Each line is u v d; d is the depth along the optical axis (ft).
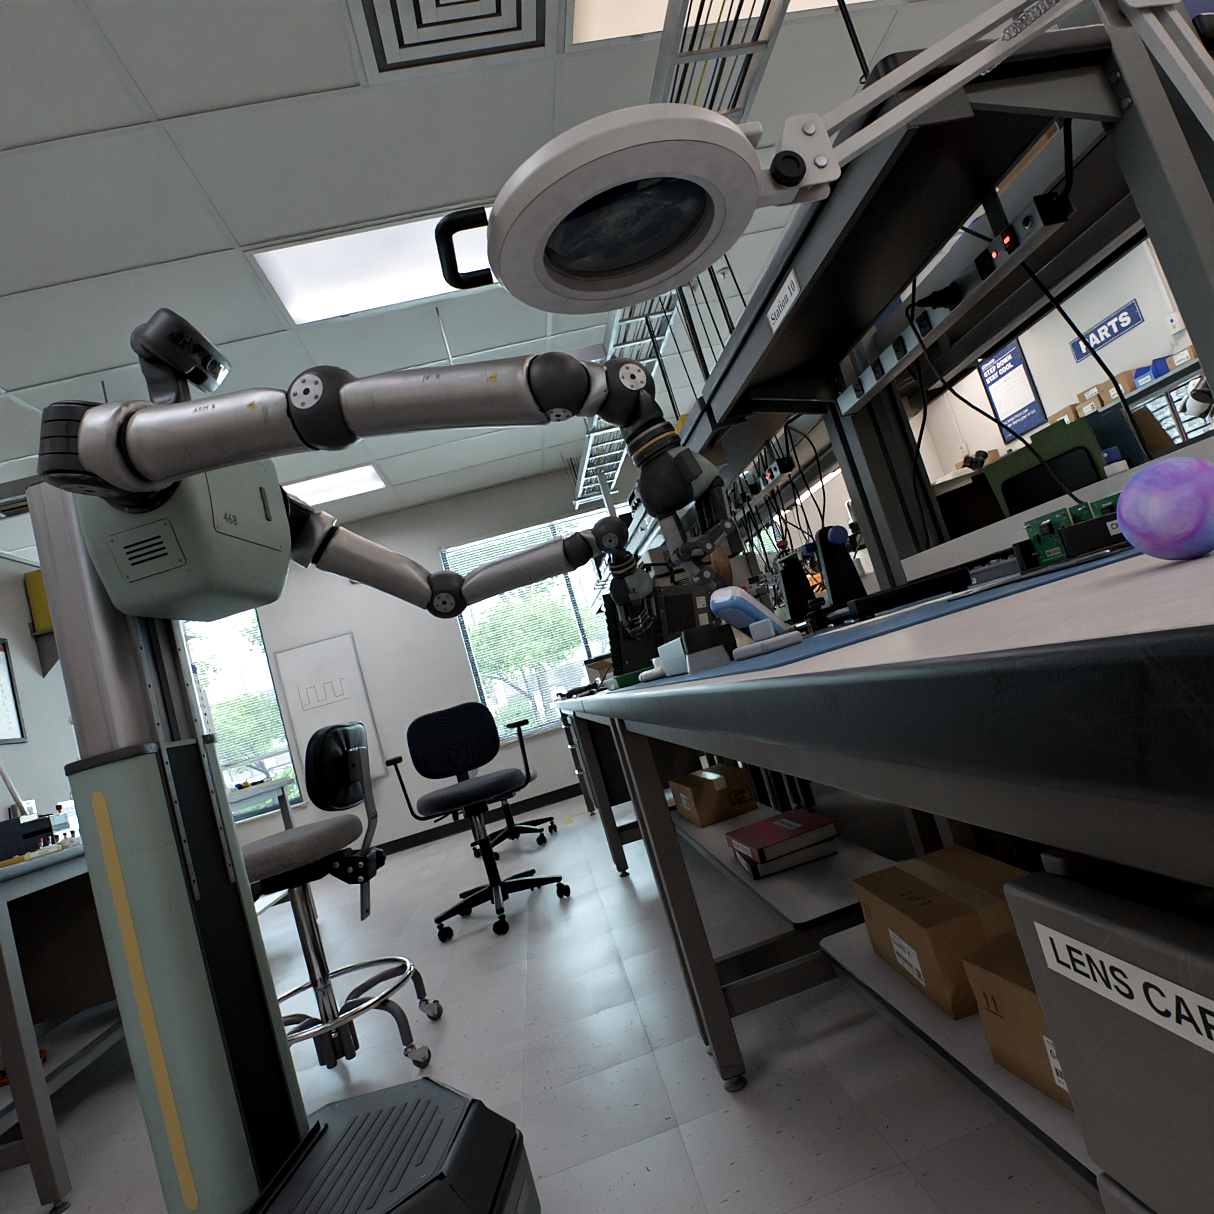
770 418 6.378
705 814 9.227
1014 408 19.163
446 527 20.857
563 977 7.391
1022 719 0.502
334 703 19.796
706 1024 4.644
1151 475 0.810
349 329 11.240
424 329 11.882
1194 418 13.934
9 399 10.346
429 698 20.145
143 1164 5.882
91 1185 5.740
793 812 7.460
